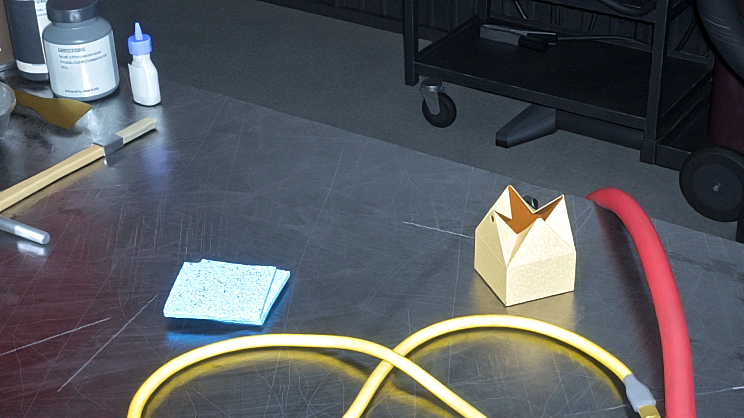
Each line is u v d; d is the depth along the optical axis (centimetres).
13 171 102.4
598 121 291.8
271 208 96.1
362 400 75.1
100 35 110.8
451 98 317.0
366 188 98.2
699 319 82.3
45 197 98.6
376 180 99.2
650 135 266.7
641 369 78.0
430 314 83.7
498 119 306.4
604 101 276.8
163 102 112.4
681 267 87.5
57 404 76.9
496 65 294.6
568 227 84.2
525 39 300.8
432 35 346.8
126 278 88.5
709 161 256.7
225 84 328.3
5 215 96.4
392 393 76.8
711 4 206.5
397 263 89.0
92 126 108.8
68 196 98.6
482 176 99.3
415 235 92.1
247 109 110.7
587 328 81.8
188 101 112.5
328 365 79.4
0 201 96.7
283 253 90.6
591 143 294.4
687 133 277.9
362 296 85.7
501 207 85.7
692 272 86.9
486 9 317.0
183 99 112.8
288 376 78.5
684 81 284.2
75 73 111.2
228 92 324.1
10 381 79.0
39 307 85.8
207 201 97.3
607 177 280.6
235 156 103.4
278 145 104.8
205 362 80.0
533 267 83.3
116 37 357.2
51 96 114.2
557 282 84.6
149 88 110.9
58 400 77.2
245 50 346.6
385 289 86.3
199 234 93.2
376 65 335.4
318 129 107.0
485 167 286.2
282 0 372.2
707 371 77.7
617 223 92.7
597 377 77.5
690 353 75.8
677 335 76.5
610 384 76.9
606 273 87.2
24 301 86.5
